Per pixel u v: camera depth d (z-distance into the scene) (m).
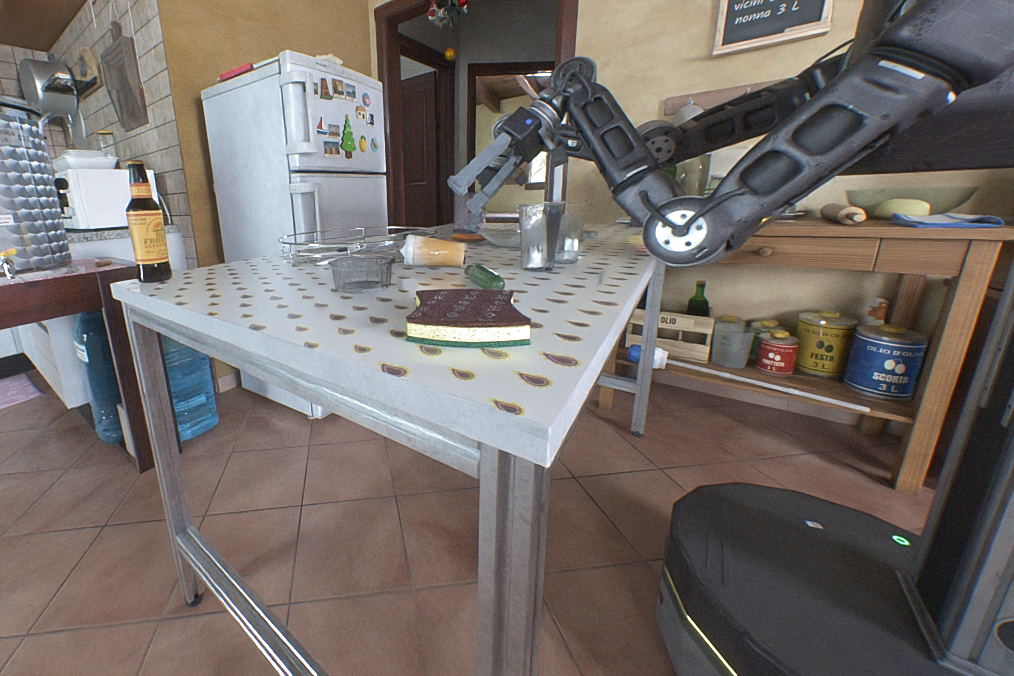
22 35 2.421
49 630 0.898
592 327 0.394
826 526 0.773
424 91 3.738
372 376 0.328
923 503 1.117
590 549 1.029
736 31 1.466
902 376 1.195
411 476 1.329
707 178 1.610
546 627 0.851
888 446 1.354
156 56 1.674
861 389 1.261
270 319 0.477
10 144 1.078
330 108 1.479
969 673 0.532
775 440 1.415
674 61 1.602
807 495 0.851
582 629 0.844
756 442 1.410
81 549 1.109
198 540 0.861
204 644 0.853
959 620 0.537
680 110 1.589
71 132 2.668
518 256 0.832
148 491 1.322
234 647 0.844
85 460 1.504
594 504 1.173
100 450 1.562
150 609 0.933
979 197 1.208
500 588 0.310
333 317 0.472
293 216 1.476
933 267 1.041
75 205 1.602
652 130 0.790
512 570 0.288
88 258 1.597
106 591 0.983
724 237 0.479
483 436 0.268
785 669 0.554
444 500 1.218
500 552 0.301
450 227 1.607
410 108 3.880
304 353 0.386
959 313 1.026
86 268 1.309
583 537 1.065
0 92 2.544
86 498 1.305
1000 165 0.428
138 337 0.770
